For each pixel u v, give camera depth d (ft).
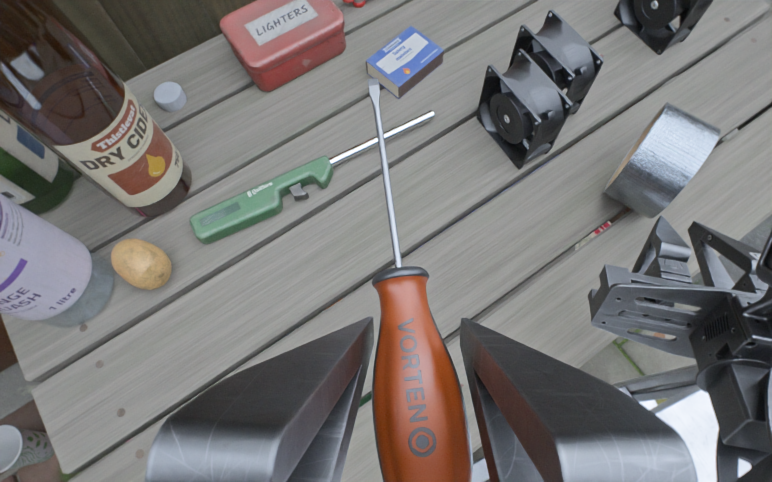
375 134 1.635
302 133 1.676
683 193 1.541
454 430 0.404
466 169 1.581
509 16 1.879
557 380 0.296
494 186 1.556
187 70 1.746
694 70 1.728
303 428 0.263
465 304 1.409
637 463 0.217
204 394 0.267
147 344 1.371
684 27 1.650
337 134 1.637
